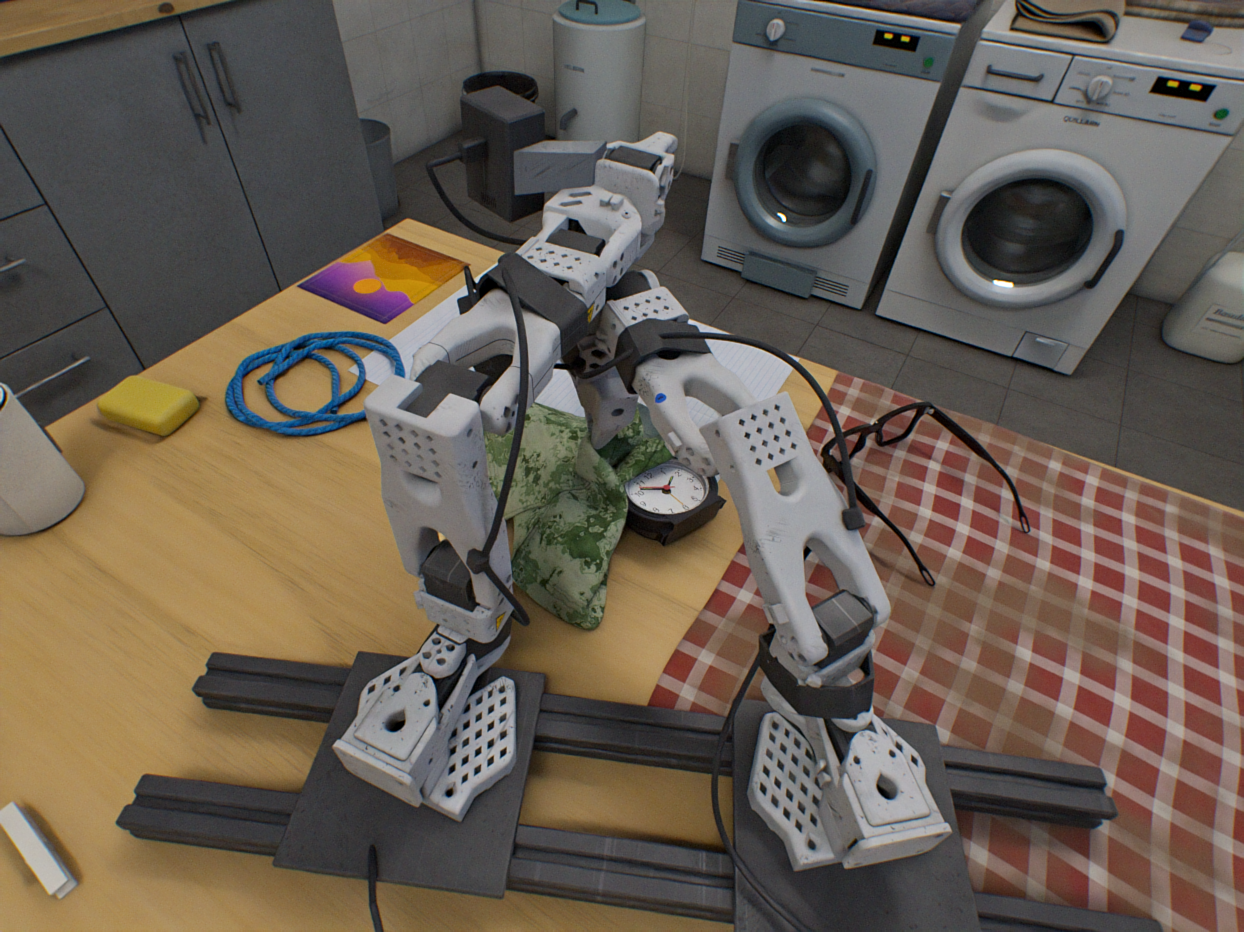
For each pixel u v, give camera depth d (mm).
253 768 476
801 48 1960
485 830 418
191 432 697
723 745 422
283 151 1946
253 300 2049
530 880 407
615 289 456
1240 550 626
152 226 1723
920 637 557
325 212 2147
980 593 587
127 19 1498
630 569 596
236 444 687
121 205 1646
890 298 2278
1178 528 642
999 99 1801
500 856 409
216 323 1975
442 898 426
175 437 692
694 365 433
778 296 2429
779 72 2031
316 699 477
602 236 431
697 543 617
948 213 1986
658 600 575
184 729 494
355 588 576
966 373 2155
